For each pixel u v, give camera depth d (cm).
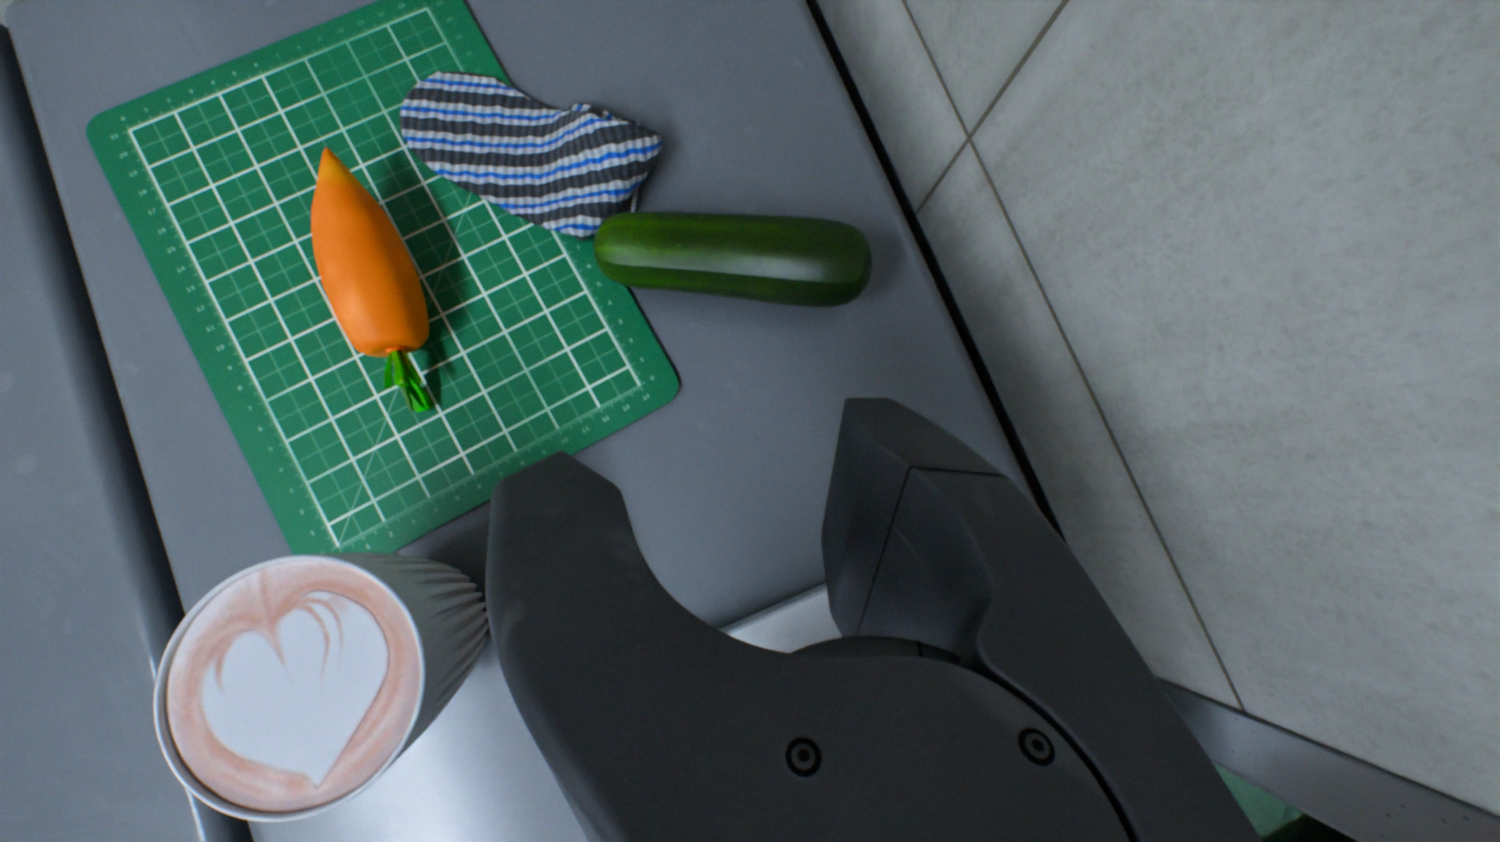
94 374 29.2
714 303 31.8
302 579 19.6
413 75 31.9
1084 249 24.5
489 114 31.6
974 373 32.7
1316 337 17.2
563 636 7.6
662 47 33.6
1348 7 13.8
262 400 28.9
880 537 12.7
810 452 31.1
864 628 14.7
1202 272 19.8
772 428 31.1
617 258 27.8
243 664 19.1
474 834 27.3
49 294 29.2
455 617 22.6
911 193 36.1
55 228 30.2
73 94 30.5
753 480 30.6
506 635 7.8
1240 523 22.3
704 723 6.7
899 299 32.7
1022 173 26.2
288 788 18.7
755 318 31.9
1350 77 14.2
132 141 30.2
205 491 28.4
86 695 26.8
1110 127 21.1
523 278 30.9
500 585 8.6
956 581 9.9
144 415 28.6
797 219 27.9
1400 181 14.1
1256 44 15.8
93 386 29.0
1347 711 21.0
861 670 7.3
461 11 32.7
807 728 6.7
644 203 32.2
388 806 27.2
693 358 31.3
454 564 28.9
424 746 27.6
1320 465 18.6
